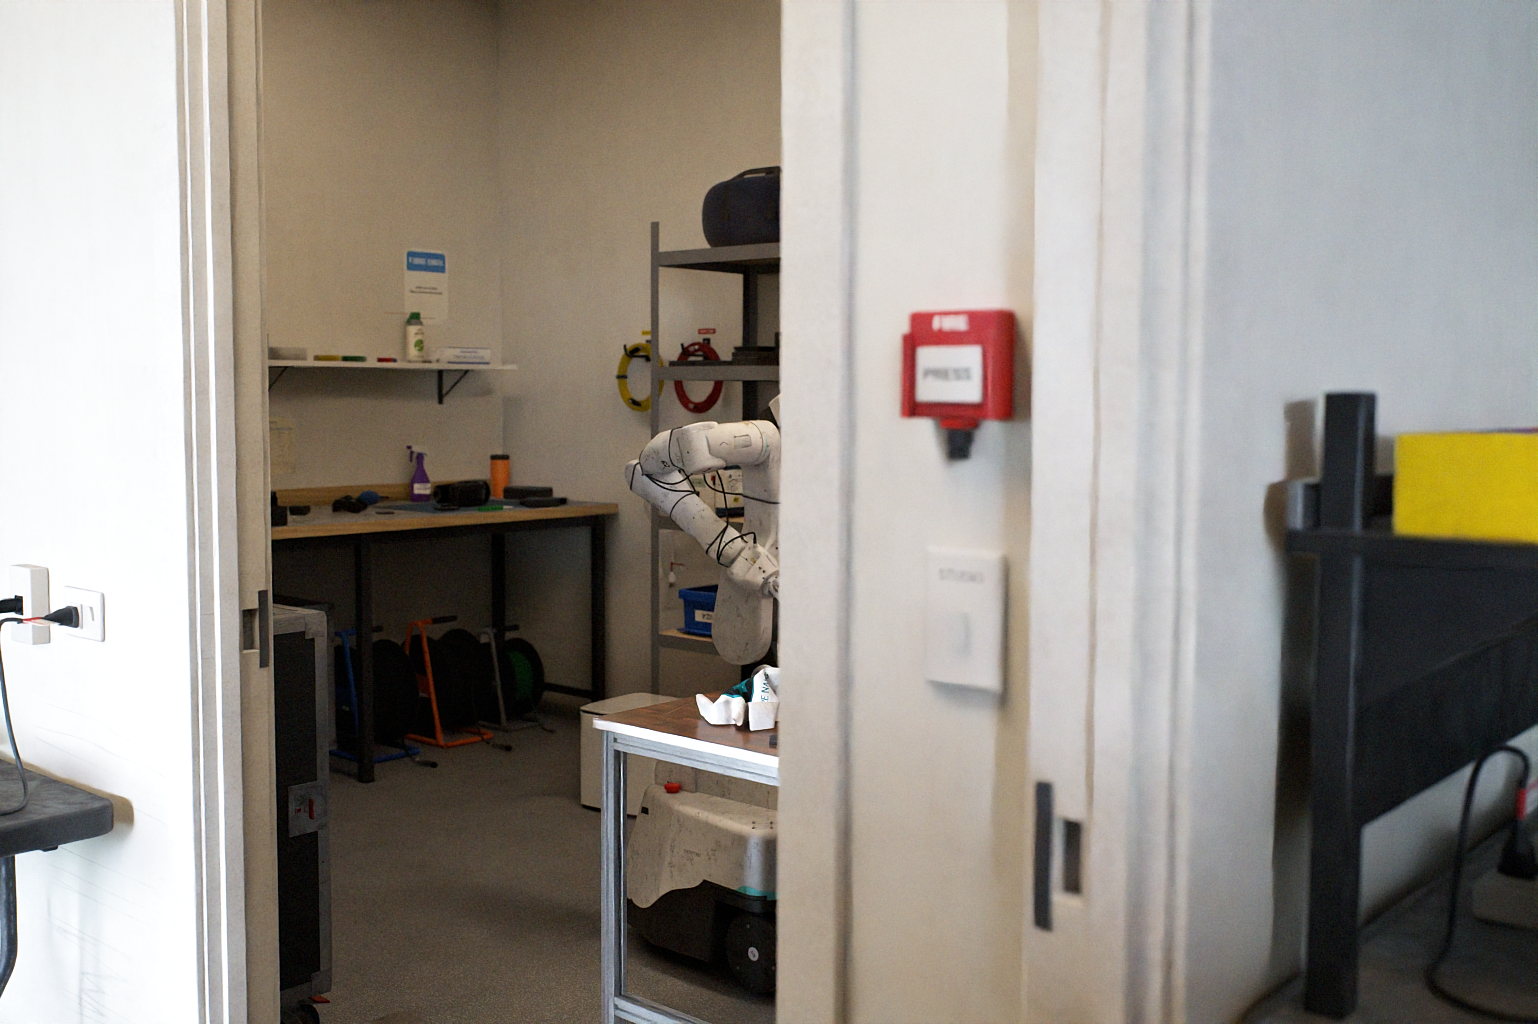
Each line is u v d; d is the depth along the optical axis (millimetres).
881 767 1341
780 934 1408
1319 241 1212
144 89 2110
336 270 5808
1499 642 1414
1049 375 1098
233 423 2096
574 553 6200
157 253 2081
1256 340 1131
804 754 1378
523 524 5695
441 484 5739
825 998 1377
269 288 5599
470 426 6329
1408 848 1457
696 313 5691
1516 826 1342
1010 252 1228
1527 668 1483
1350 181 1255
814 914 1380
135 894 2251
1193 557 1040
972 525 1266
